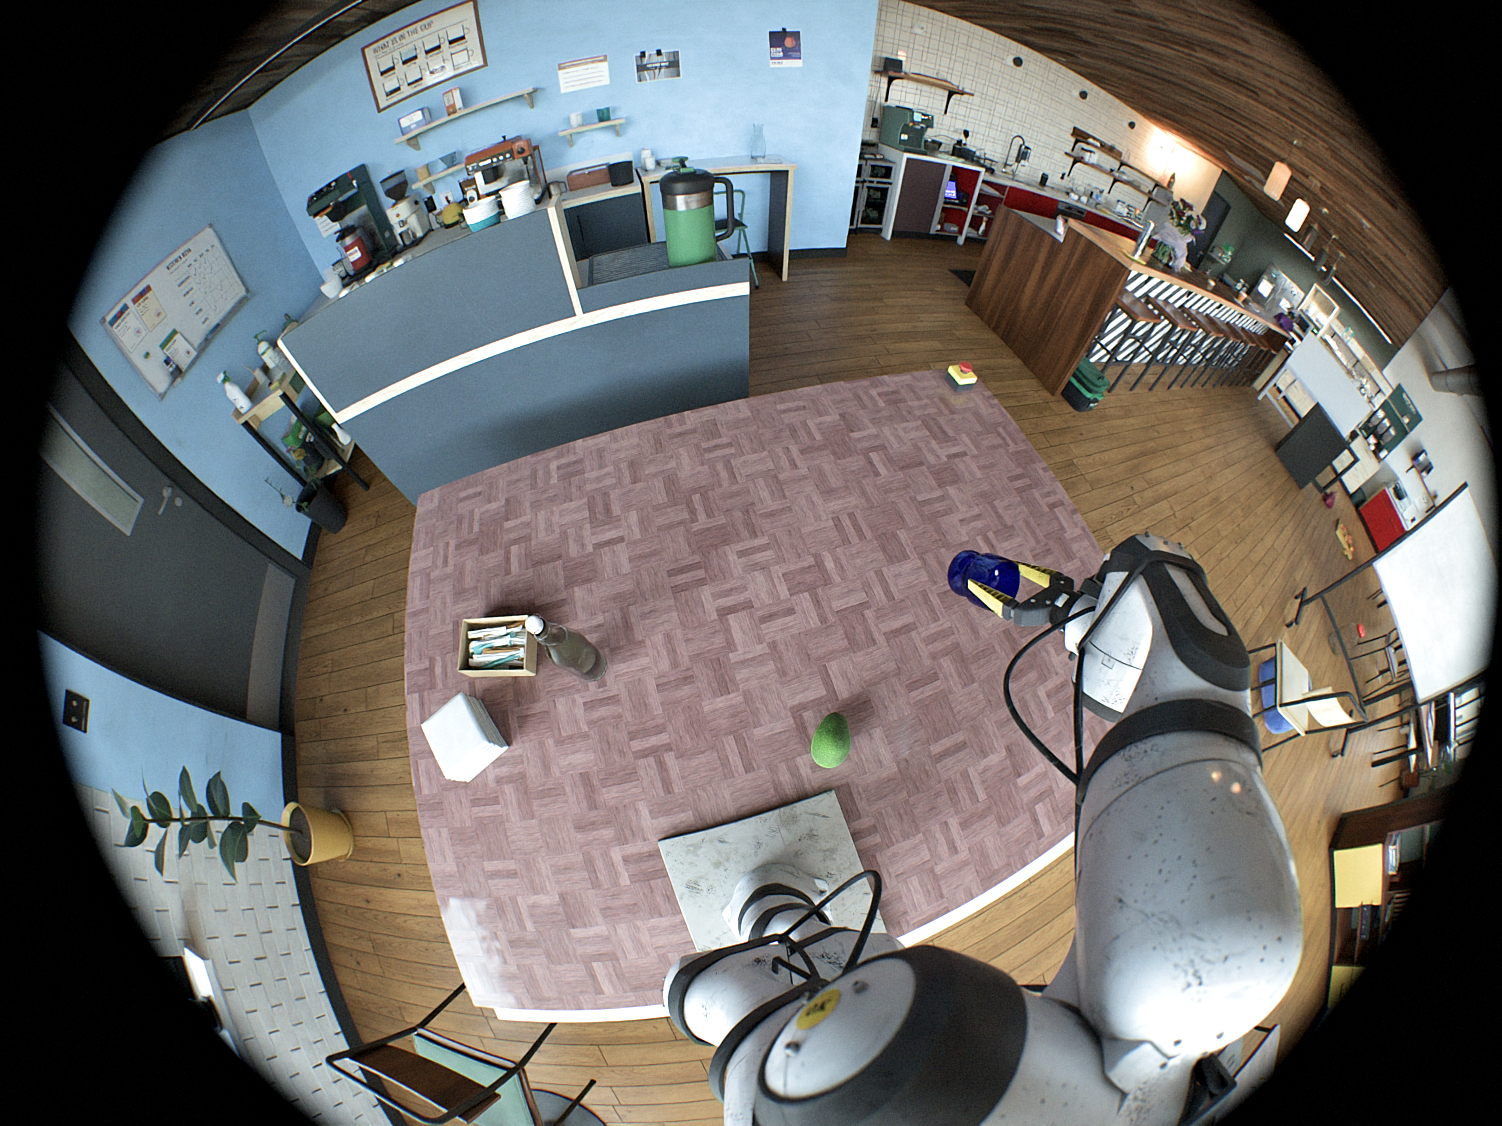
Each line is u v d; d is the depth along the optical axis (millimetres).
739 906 504
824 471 1020
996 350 2525
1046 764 686
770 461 1030
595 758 690
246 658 1005
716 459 1029
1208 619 166
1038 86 2207
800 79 1692
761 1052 130
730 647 808
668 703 750
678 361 1264
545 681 754
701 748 712
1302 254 2043
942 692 769
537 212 713
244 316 915
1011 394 2289
